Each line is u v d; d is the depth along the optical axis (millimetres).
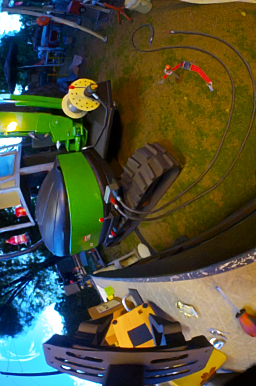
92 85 865
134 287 349
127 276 374
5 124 1110
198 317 129
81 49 2590
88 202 1123
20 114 1171
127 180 1204
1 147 1673
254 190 578
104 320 106
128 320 237
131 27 1118
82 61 2662
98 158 1408
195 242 586
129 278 343
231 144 708
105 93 1069
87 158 1380
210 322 100
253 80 392
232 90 570
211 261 131
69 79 3004
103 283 718
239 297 74
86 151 1488
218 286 112
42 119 1286
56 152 1866
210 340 77
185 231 1212
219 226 462
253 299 52
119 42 1419
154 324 93
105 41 1653
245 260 79
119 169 1672
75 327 2614
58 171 1159
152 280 241
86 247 1500
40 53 3658
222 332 65
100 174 1256
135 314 248
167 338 56
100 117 1281
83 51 2510
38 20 984
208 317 109
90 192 1144
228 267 97
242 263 81
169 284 209
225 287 101
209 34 485
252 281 66
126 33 1238
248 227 122
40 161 1819
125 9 1012
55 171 1165
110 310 369
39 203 1232
